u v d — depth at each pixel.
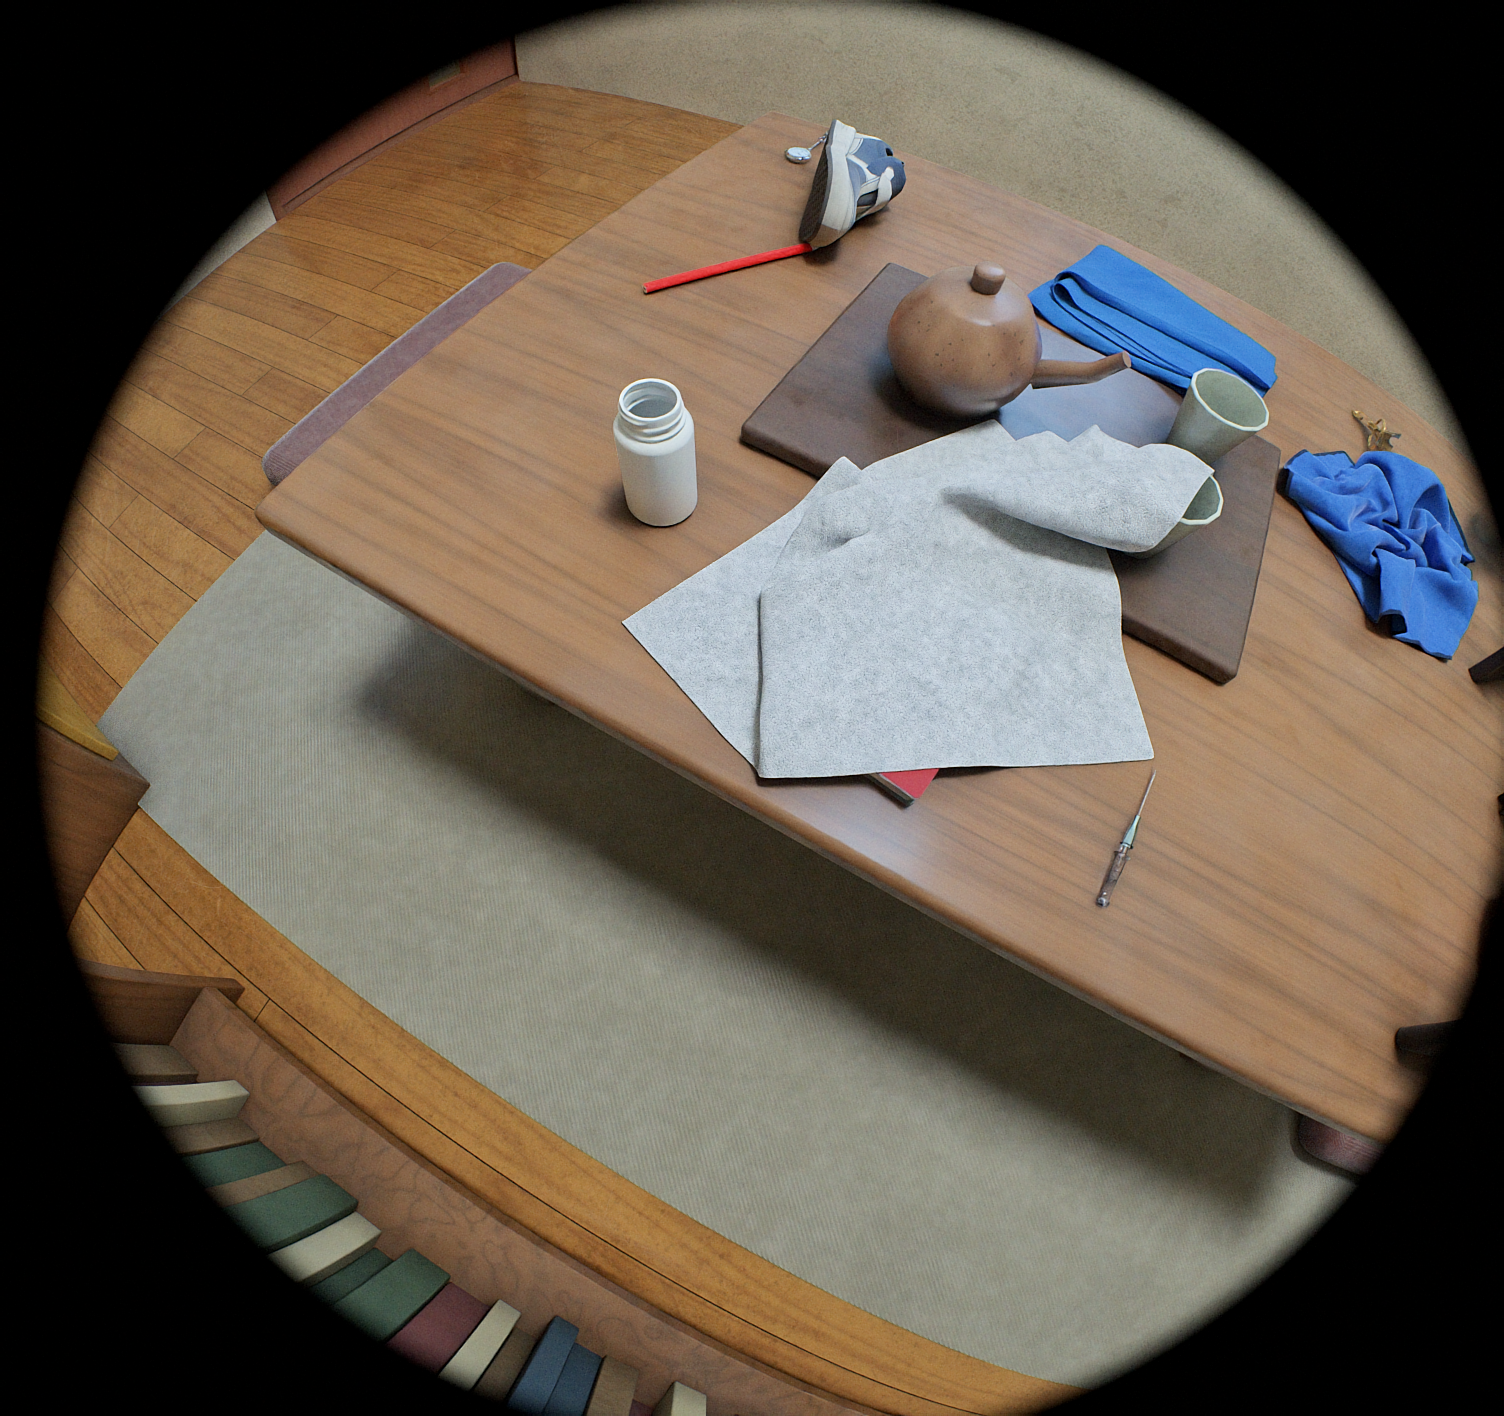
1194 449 0.451
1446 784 0.402
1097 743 0.388
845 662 0.377
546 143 1.258
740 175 0.606
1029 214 0.622
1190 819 0.376
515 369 0.473
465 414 0.452
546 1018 0.625
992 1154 0.606
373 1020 0.615
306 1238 0.406
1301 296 1.066
